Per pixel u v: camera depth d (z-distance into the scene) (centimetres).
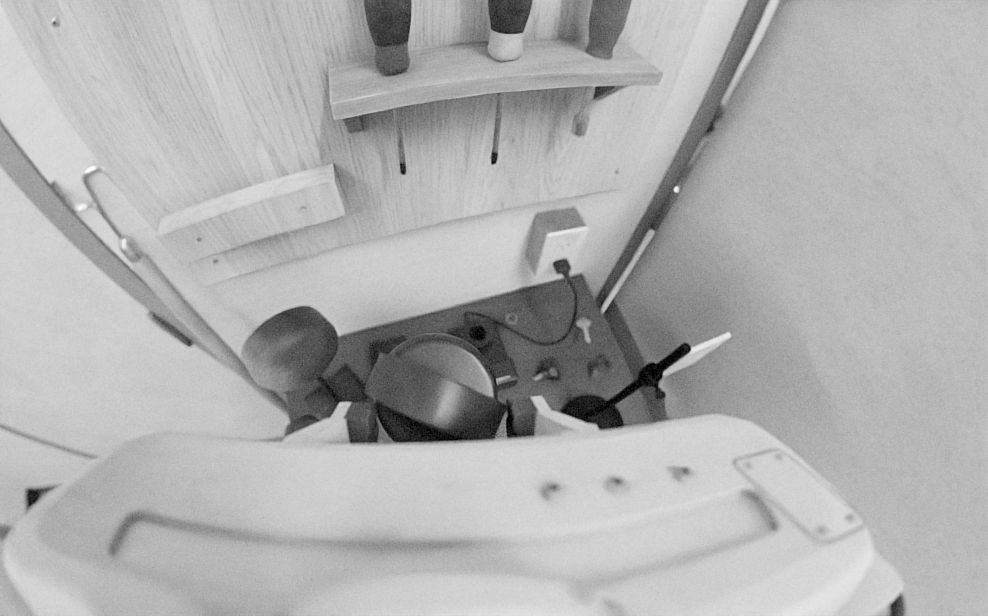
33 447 64.1
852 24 21.3
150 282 35.4
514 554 6.2
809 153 33.6
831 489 6.1
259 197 32.0
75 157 22.2
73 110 17.7
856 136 26.6
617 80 27.4
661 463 8.4
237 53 21.8
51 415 54.8
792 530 5.3
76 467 87.7
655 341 77.8
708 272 57.5
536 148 41.3
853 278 31.5
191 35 18.9
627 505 7.0
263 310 54.0
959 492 16.6
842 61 24.6
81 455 78.8
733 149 45.4
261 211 32.8
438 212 45.8
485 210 48.2
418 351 15.3
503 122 36.7
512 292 73.4
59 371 44.7
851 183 29.1
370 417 13.3
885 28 17.9
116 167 24.0
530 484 8.0
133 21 15.5
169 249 31.5
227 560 5.3
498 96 29.4
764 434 9.0
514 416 13.4
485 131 37.1
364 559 5.9
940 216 19.2
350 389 61.7
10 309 29.3
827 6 23.0
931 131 17.6
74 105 17.4
